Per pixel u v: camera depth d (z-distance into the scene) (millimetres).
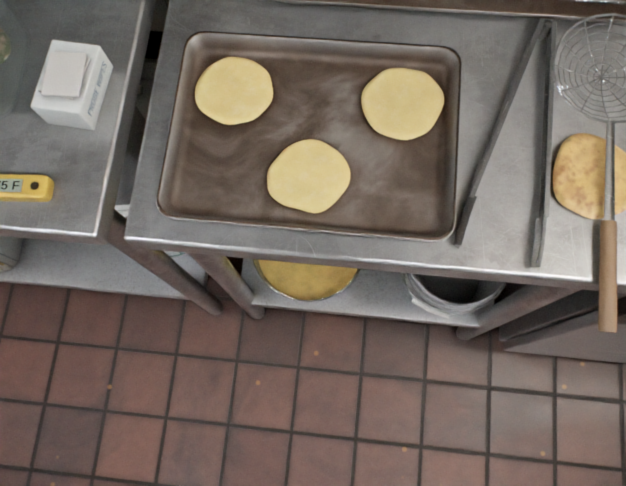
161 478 1452
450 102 682
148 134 703
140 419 1491
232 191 677
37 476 1467
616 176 655
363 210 664
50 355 1544
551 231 649
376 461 1439
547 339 1092
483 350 1496
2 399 1522
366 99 690
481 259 644
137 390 1510
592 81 688
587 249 642
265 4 743
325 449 1452
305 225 644
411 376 1488
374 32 725
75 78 667
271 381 1500
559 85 694
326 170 669
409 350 1505
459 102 667
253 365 1513
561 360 1481
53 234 680
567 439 1432
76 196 686
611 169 645
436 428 1452
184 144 694
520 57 706
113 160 702
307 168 671
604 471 1410
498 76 701
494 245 648
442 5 728
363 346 1514
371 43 693
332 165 671
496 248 647
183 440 1473
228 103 697
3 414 1511
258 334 1533
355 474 1433
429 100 686
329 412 1474
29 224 680
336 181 665
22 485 1463
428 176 671
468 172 671
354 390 1485
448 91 692
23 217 683
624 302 784
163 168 663
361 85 705
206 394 1500
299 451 1453
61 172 695
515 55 707
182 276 1119
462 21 723
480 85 699
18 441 1491
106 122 710
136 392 1509
